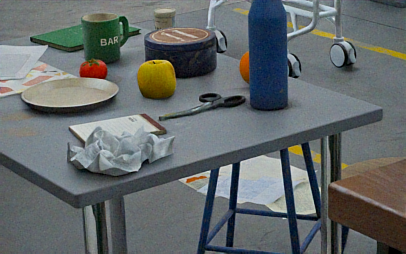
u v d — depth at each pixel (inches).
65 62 103.71
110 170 77.39
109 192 76.43
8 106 92.60
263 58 87.93
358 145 166.84
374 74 198.38
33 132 86.60
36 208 149.88
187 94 93.76
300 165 160.43
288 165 119.33
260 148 82.88
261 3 87.05
